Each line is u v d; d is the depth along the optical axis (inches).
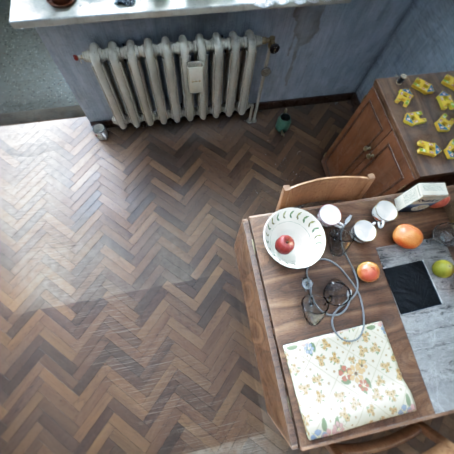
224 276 70.72
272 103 86.19
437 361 38.81
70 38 57.66
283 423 38.13
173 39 61.90
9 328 64.43
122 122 73.35
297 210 41.79
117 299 67.67
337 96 88.42
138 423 59.77
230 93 70.75
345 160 68.38
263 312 40.74
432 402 37.14
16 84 86.60
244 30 62.91
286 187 42.16
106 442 58.41
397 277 42.27
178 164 80.30
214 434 59.81
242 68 69.18
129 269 70.10
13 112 83.10
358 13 63.97
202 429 59.99
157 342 65.06
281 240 39.85
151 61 58.30
